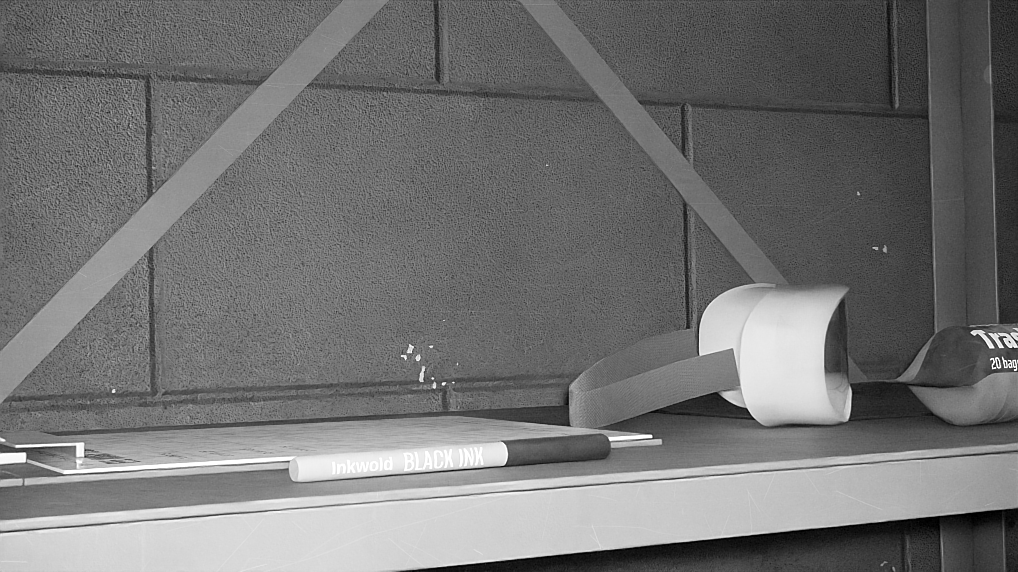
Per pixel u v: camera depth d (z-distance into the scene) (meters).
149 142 1.061
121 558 0.573
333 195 1.121
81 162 1.040
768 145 1.299
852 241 1.337
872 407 1.060
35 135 1.027
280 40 1.106
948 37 1.374
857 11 1.346
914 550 1.359
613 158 1.230
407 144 1.149
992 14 1.418
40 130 1.028
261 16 1.100
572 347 1.208
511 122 1.189
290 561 0.603
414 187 1.150
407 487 0.632
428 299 1.153
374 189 1.136
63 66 1.036
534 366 1.192
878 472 0.737
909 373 0.899
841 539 1.323
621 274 1.230
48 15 1.032
